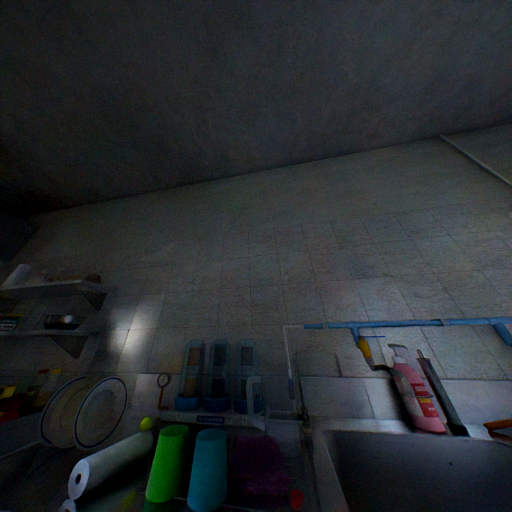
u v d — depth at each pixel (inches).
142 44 39.36
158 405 29.98
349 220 47.74
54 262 64.89
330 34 38.46
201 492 12.75
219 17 36.24
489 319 28.94
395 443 21.80
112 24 36.84
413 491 19.59
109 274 55.59
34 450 19.71
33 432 31.02
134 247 60.13
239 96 47.94
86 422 20.05
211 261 49.95
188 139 57.87
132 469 16.47
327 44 39.75
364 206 49.25
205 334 39.15
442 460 20.37
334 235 46.15
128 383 36.94
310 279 41.00
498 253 35.75
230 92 47.14
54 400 21.02
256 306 40.18
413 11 35.92
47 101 48.31
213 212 61.50
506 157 48.26
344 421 25.54
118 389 24.30
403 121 54.01
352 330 32.27
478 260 35.81
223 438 14.85
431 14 36.29
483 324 30.23
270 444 18.21
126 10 35.31
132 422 26.34
